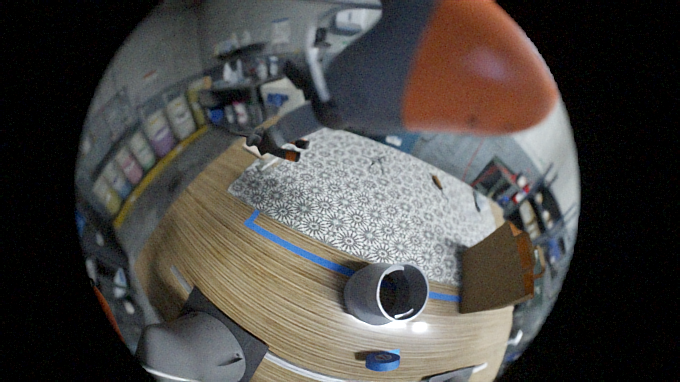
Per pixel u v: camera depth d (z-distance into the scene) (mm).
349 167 663
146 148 1158
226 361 131
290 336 260
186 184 1388
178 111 1469
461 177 1527
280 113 1400
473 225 511
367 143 809
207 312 233
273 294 330
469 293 284
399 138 1133
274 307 307
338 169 648
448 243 453
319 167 646
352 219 501
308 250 423
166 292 227
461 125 66
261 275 359
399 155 774
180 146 1766
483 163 1207
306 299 333
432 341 228
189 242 368
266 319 281
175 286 257
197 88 1596
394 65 61
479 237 467
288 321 288
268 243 422
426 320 282
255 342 217
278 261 392
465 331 213
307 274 378
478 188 1309
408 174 679
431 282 363
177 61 1069
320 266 396
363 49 69
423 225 502
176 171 1508
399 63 58
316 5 734
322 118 152
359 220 500
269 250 409
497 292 170
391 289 358
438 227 499
